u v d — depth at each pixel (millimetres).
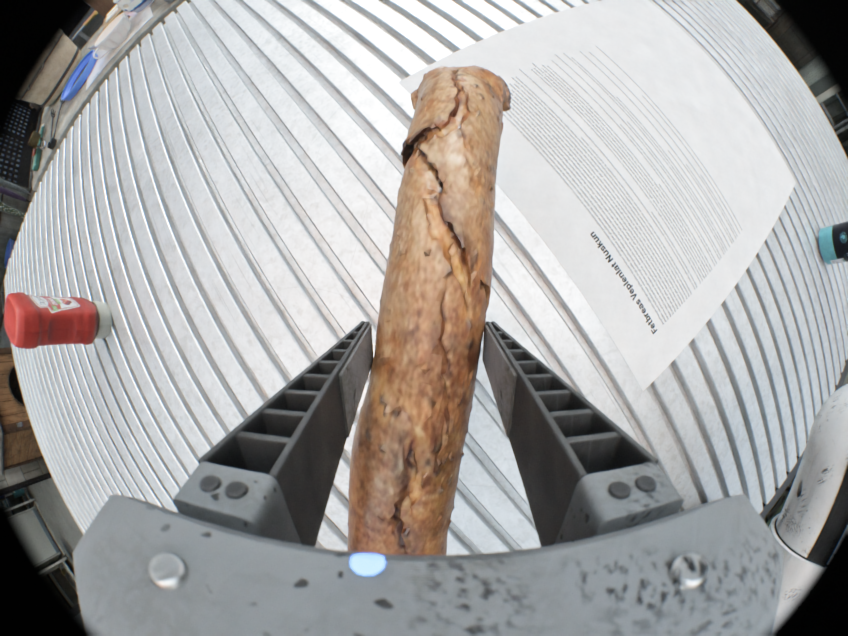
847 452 74
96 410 307
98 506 309
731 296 268
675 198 273
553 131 280
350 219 300
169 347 297
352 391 120
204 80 303
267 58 300
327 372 113
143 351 300
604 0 277
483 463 292
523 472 91
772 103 260
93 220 310
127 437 301
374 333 286
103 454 305
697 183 271
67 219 321
